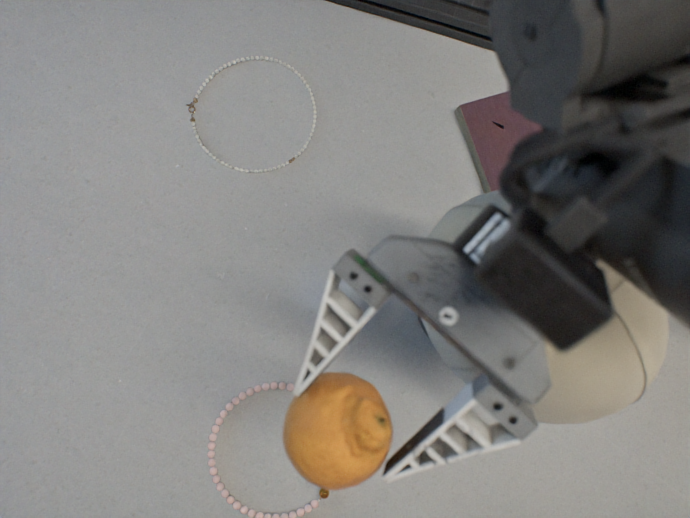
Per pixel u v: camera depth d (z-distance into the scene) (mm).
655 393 537
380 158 569
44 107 571
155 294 543
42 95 573
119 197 557
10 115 569
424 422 529
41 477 515
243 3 593
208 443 516
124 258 548
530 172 212
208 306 542
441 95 580
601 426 531
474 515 517
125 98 574
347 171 566
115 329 537
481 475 522
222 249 551
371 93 579
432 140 572
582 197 154
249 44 585
